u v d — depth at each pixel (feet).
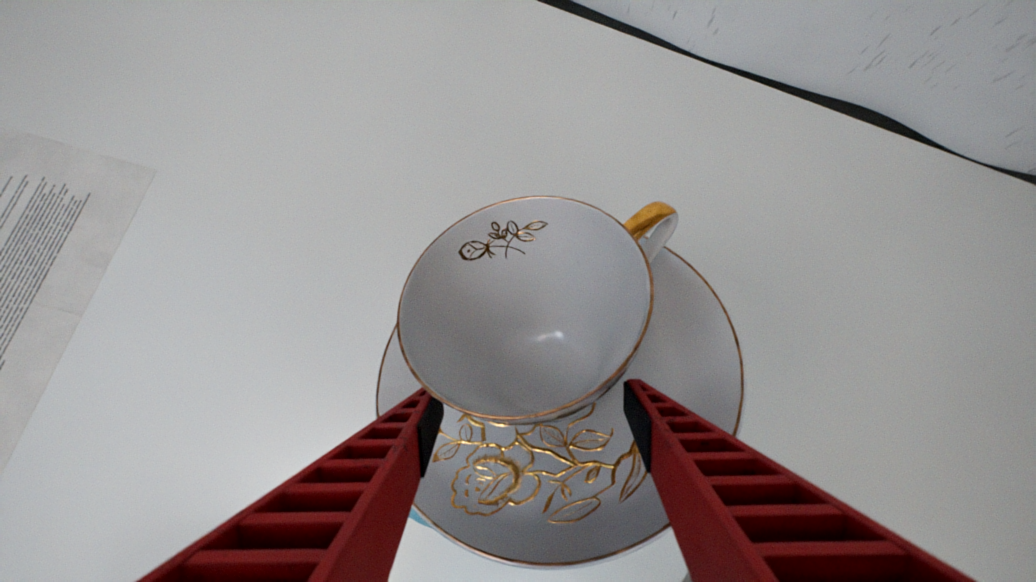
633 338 0.495
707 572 0.288
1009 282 1.606
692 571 0.316
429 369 0.512
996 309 1.582
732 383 0.562
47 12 1.703
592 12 2.191
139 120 1.621
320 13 1.745
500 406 0.553
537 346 0.660
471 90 1.696
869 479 1.443
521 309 0.648
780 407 1.482
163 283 1.497
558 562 0.501
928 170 1.692
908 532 1.412
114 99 1.635
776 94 1.740
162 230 1.536
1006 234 1.646
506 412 0.530
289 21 1.732
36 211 1.534
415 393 0.495
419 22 1.752
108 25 1.700
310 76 1.684
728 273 1.576
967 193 1.677
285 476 1.383
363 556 0.281
